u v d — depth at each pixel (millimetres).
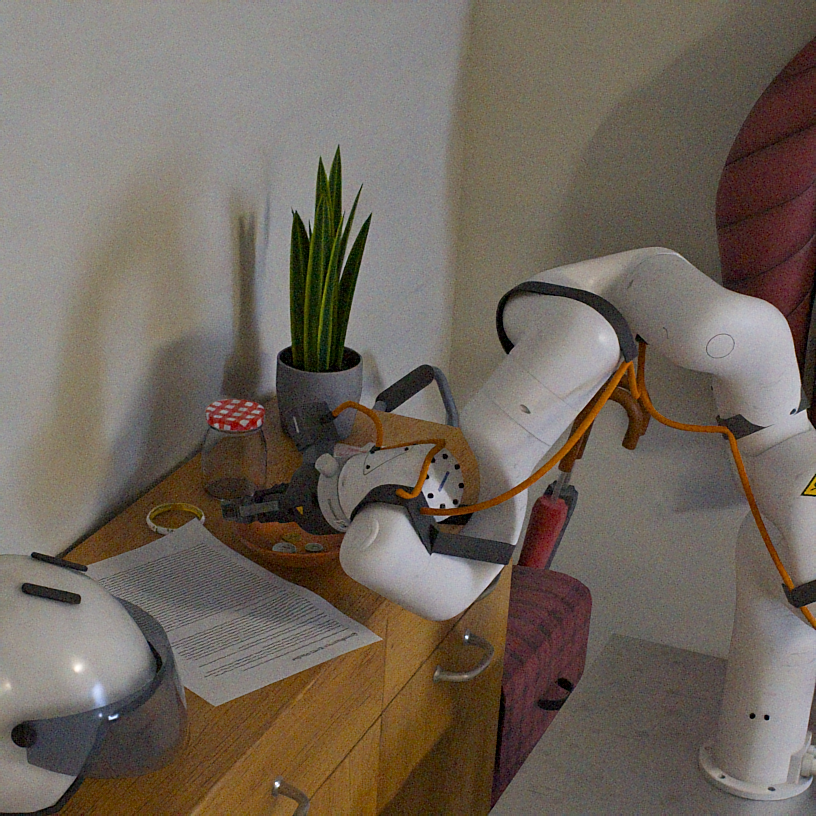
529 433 1722
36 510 1939
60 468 1969
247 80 2197
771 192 2576
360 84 2514
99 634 1562
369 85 2543
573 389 1717
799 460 1778
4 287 1797
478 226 2986
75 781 1544
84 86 1859
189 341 2194
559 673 2719
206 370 2252
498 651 2406
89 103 1875
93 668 1548
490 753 2470
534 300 1760
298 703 1752
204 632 1851
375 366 2777
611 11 2784
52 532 1979
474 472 2236
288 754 1782
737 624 1949
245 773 1664
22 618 1535
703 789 1987
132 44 1930
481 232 2987
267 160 2293
